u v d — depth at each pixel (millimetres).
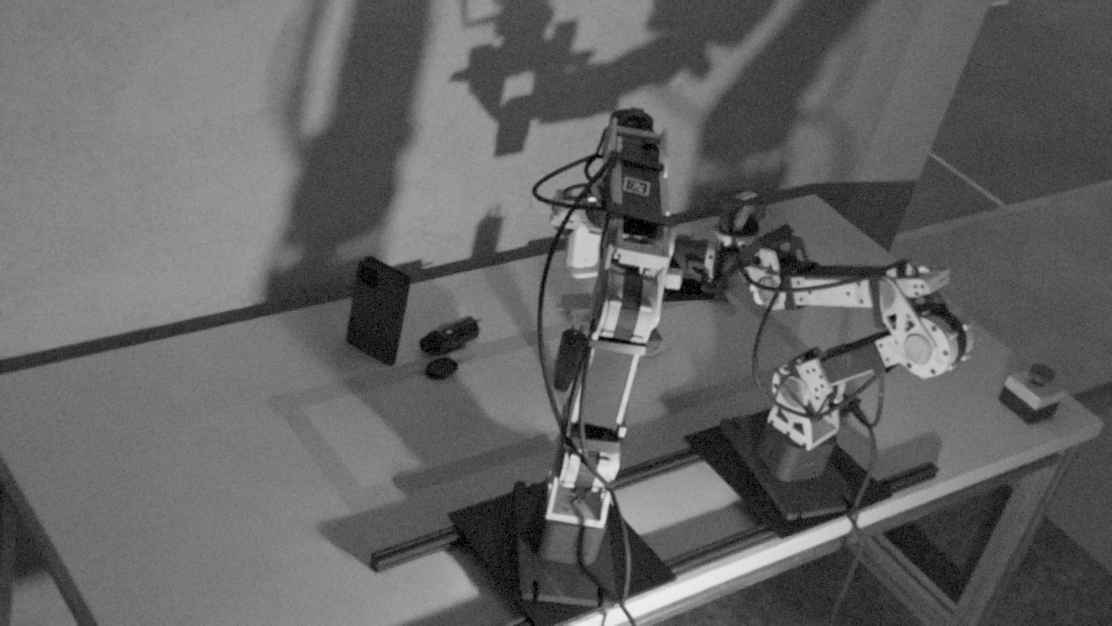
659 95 2743
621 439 2024
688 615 3181
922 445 2530
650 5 2599
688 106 2806
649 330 1925
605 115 2690
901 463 2481
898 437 2534
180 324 2404
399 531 2127
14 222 2131
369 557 2077
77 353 2322
